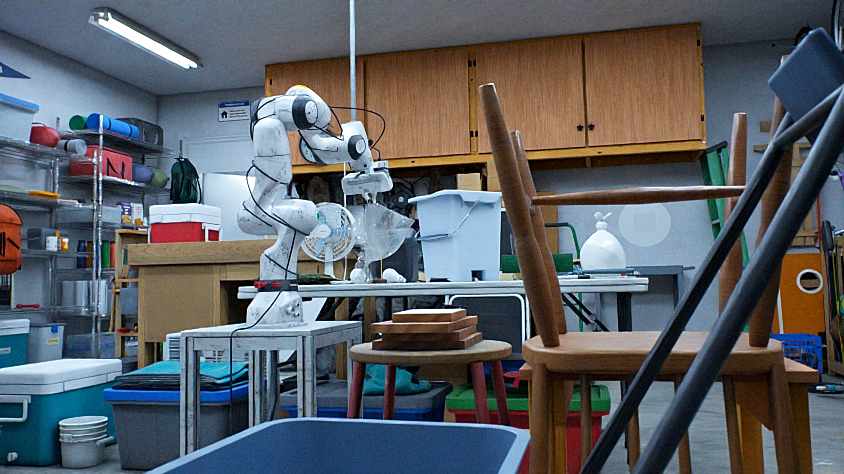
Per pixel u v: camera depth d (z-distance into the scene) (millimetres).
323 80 6427
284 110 2215
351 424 943
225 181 7588
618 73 5837
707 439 3321
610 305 6380
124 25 5300
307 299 3233
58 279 6077
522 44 6035
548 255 1426
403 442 922
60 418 3139
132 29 5393
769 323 1056
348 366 2375
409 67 6250
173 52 6003
